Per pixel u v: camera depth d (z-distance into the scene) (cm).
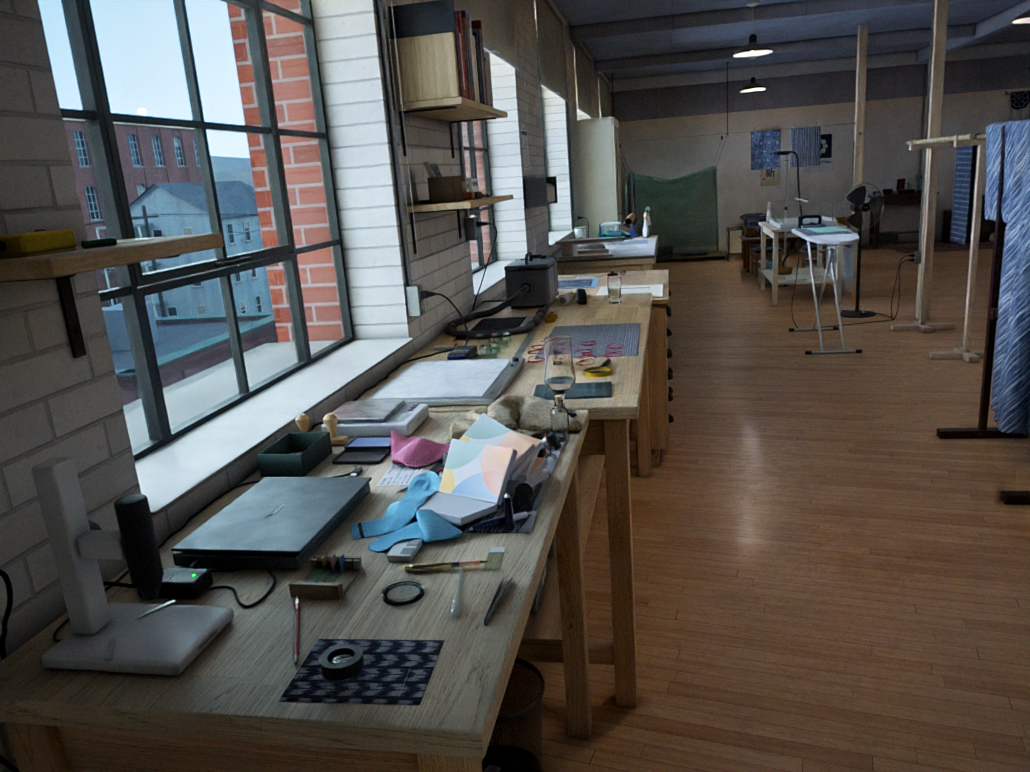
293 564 123.9
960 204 596.2
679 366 604.7
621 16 745.3
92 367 126.5
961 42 990.3
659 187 1223.1
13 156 111.8
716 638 255.0
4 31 110.5
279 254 230.7
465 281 358.7
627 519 209.4
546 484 151.0
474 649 100.0
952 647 240.6
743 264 1129.0
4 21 110.5
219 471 161.6
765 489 367.3
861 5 724.5
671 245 1339.9
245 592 118.9
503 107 492.0
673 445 434.7
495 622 105.8
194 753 99.9
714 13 748.8
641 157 1326.2
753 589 282.4
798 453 408.7
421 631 105.0
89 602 104.8
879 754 200.1
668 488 377.1
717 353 636.7
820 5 730.7
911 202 1229.1
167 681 98.1
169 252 107.9
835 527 324.4
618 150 808.8
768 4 738.9
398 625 106.8
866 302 804.0
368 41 254.4
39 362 115.8
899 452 399.3
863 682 228.0
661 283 430.8
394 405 197.1
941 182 1252.8
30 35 115.1
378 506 147.5
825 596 274.2
